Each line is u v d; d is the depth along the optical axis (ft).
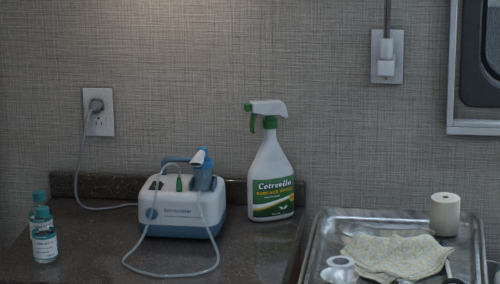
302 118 8.803
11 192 9.349
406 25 8.471
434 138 8.701
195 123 8.940
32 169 9.260
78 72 8.952
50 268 7.991
